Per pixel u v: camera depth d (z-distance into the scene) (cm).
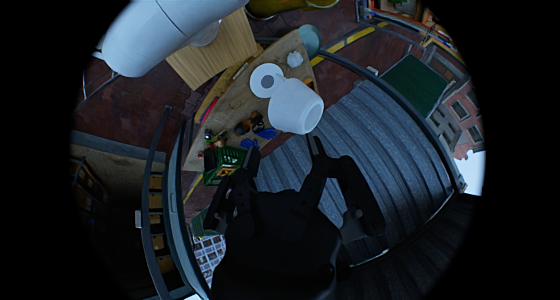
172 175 89.3
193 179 227.6
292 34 28.0
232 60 33.2
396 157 41.1
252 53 34.1
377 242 34.6
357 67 58.3
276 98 26.0
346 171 6.0
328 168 7.3
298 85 24.9
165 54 6.2
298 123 26.3
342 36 81.5
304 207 5.1
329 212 58.5
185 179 208.9
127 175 82.3
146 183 37.2
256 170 11.8
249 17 47.8
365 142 54.8
